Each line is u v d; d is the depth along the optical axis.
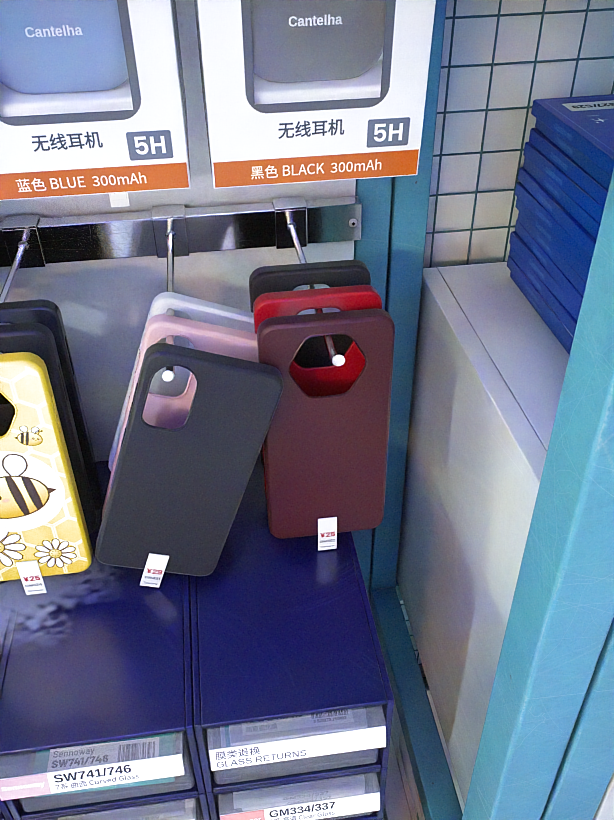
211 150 0.328
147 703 0.448
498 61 0.608
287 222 0.569
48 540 0.476
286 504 0.508
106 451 0.708
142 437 0.440
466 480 0.591
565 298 0.548
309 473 0.495
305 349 0.516
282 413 0.464
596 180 0.494
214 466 0.460
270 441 0.475
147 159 0.329
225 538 0.496
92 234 0.558
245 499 0.580
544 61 0.587
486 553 0.560
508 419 0.500
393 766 0.987
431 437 0.680
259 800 0.509
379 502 0.518
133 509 0.471
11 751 0.427
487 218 0.689
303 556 0.534
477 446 0.557
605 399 0.236
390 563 0.864
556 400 0.515
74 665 0.469
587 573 0.284
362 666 0.464
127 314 0.626
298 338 0.435
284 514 0.513
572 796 0.394
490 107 0.629
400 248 0.629
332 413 0.469
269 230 0.574
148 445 0.444
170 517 0.479
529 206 0.585
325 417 0.470
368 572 0.868
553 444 0.276
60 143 0.320
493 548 0.543
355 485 0.506
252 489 0.589
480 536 0.570
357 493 0.511
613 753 0.371
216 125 0.321
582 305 0.244
